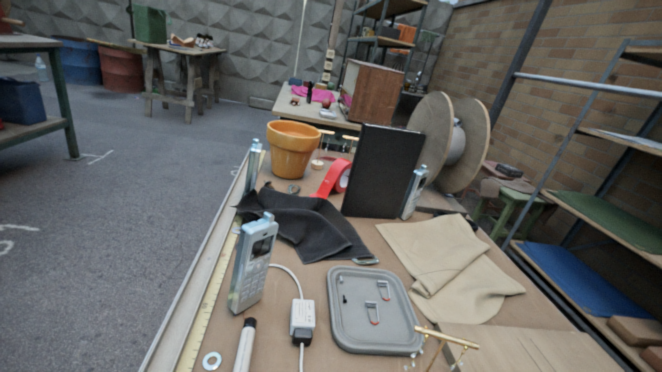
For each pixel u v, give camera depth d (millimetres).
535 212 2066
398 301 453
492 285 527
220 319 368
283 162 740
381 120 1509
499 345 399
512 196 1960
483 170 2583
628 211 1751
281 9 4001
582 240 1984
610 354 1333
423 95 4036
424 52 4428
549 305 526
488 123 690
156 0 3847
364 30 3557
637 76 1809
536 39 2620
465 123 773
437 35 4332
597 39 2084
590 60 2111
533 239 2354
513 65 724
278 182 745
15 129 1665
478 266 587
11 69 3723
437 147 711
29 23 3849
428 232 668
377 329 400
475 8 3636
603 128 1956
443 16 4216
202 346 333
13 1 3722
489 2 3375
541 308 514
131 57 3700
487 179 2170
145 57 4141
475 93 3381
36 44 1617
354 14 3804
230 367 319
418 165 798
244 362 311
